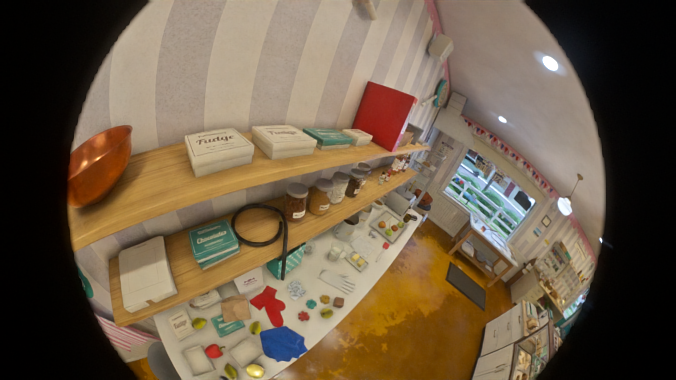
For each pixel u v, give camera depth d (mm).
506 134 1881
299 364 1030
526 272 2077
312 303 834
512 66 613
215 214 570
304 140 432
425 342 1404
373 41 584
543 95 516
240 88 386
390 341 1401
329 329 743
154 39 101
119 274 188
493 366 670
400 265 2406
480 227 2502
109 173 96
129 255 244
